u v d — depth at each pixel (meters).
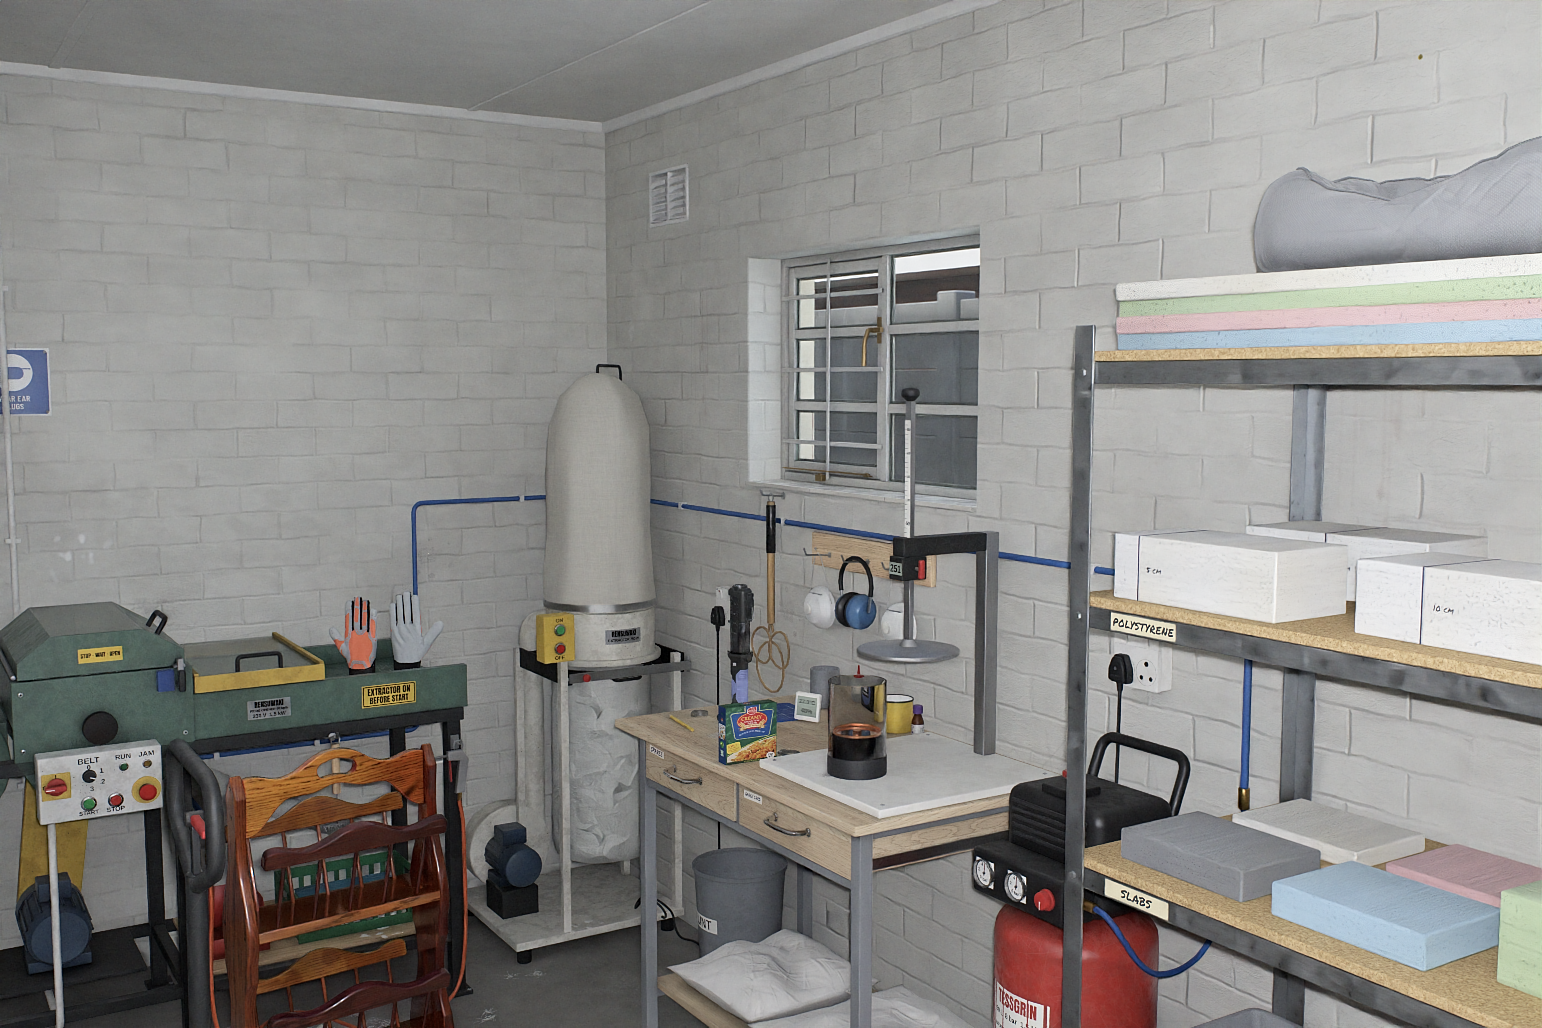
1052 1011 2.653
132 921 4.317
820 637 3.949
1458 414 2.336
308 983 4.226
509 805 4.713
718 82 4.223
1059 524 3.133
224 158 4.281
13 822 4.125
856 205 3.706
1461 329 1.740
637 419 4.478
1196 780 2.842
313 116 4.406
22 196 4.010
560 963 4.370
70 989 4.185
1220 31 2.700
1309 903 1.993
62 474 4.119
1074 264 3.055
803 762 3.181
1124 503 2.968
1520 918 1.790
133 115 4.142
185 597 4.322
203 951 2.168
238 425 4.363
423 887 3.617
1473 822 2.350
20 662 3.481
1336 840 2.289
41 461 4.088
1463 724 2.356
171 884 4.367
